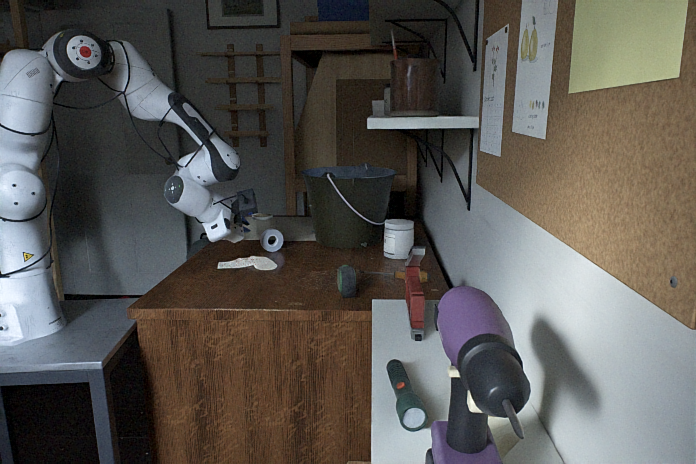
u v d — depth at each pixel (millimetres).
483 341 404
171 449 1275
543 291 663
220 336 1201
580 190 513
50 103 1141
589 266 523
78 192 3686
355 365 1202
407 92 1108
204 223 1420
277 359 1208
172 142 3575
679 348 369
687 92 339
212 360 1216
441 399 720
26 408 2380
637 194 402
